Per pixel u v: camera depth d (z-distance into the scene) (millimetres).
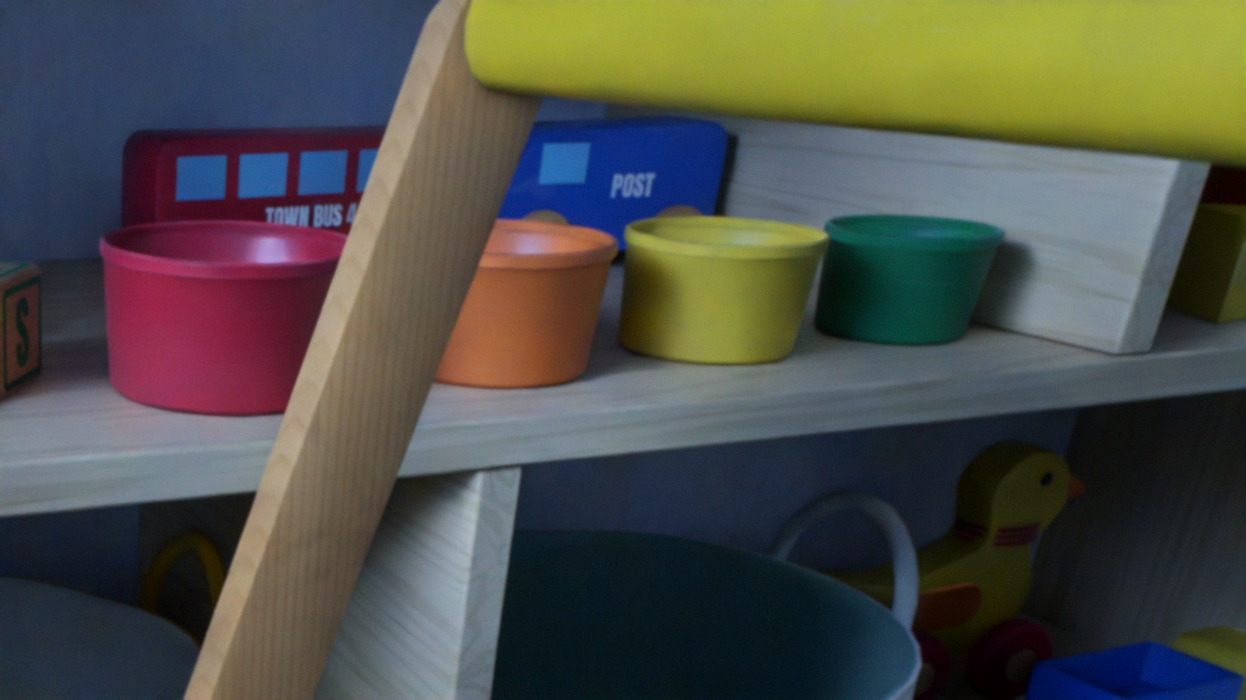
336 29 770
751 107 285
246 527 391
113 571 851
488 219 371
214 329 484
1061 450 1058
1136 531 1022
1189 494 987
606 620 888
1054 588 1081
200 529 755
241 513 703
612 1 309
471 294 522
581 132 719
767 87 276
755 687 849
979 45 238
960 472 1036
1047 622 1090
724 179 759
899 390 553
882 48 253
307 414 374
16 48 722
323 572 392
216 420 495
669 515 969
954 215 640
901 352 591
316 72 776
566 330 529
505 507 518
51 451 460
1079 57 225
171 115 759
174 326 488
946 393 560
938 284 588
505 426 503
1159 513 1006
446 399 523
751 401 532
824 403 544
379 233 361
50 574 838
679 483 961
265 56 763
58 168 751
